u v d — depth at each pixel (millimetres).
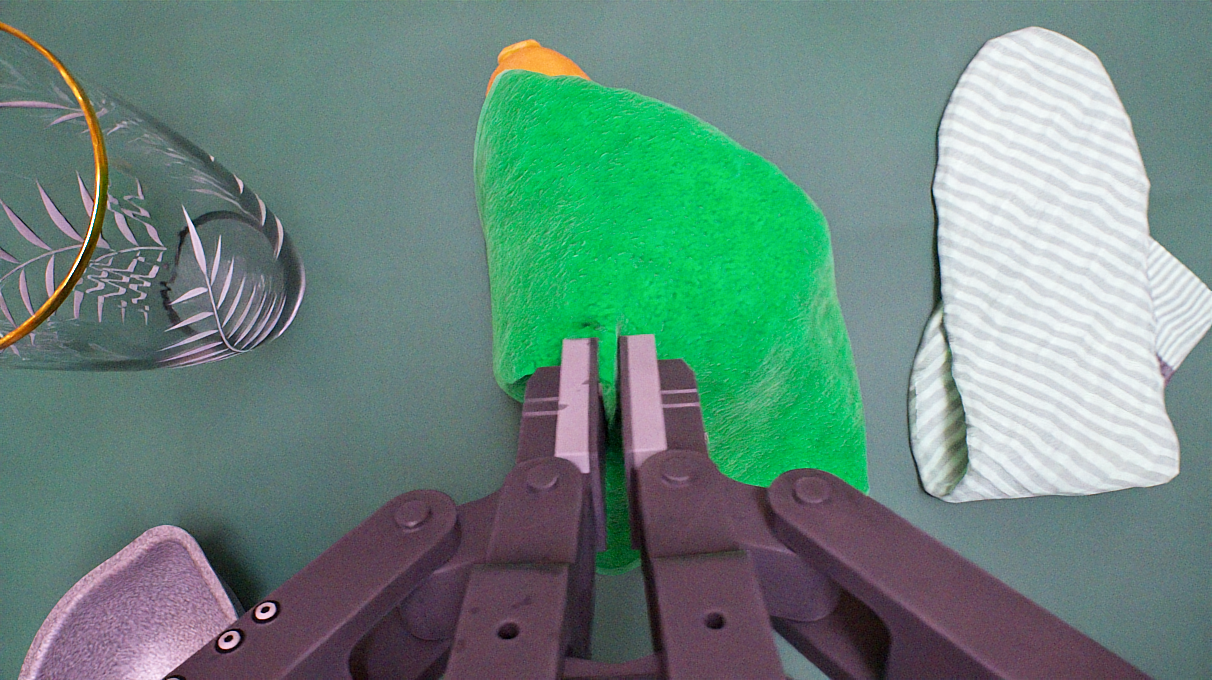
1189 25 236
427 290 247
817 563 107
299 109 254
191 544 213
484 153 214
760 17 246
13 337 140
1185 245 233
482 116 220
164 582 232
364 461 245
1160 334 227
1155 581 228
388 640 121
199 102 256
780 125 243
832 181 241
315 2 256
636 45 248
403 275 248
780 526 111
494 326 187
